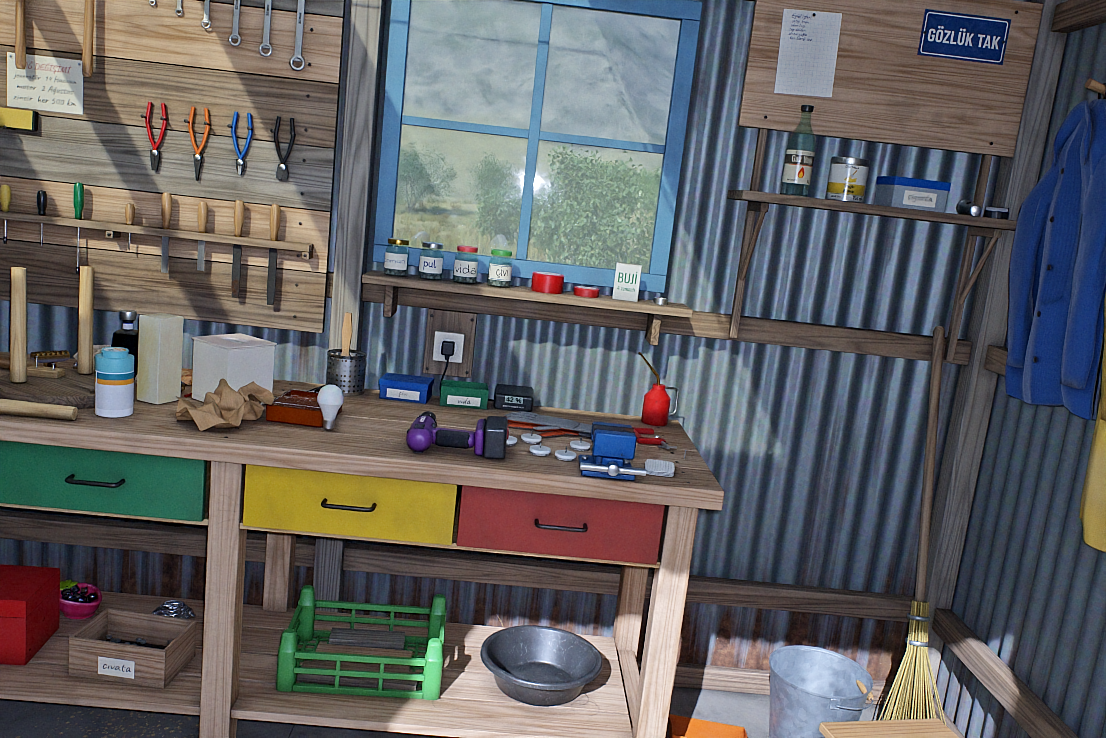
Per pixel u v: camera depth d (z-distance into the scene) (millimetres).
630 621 2764
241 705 2244
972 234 2666
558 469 2113
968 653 2666
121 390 2121
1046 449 2480
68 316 2754
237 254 2604
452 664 2543
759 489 2889
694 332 2737
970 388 2759
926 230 2751
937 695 2676
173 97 2552
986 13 2567
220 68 2541
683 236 2750
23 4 2472
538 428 2375
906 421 2875
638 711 2259
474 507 2120
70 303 2651
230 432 2115
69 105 2549
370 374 2794
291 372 2785
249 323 2674
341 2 2517
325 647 2489
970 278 2658
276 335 2776
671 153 2643
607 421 2619
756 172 2633
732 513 2903
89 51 2476
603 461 2025
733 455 2871
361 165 2594
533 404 2836
